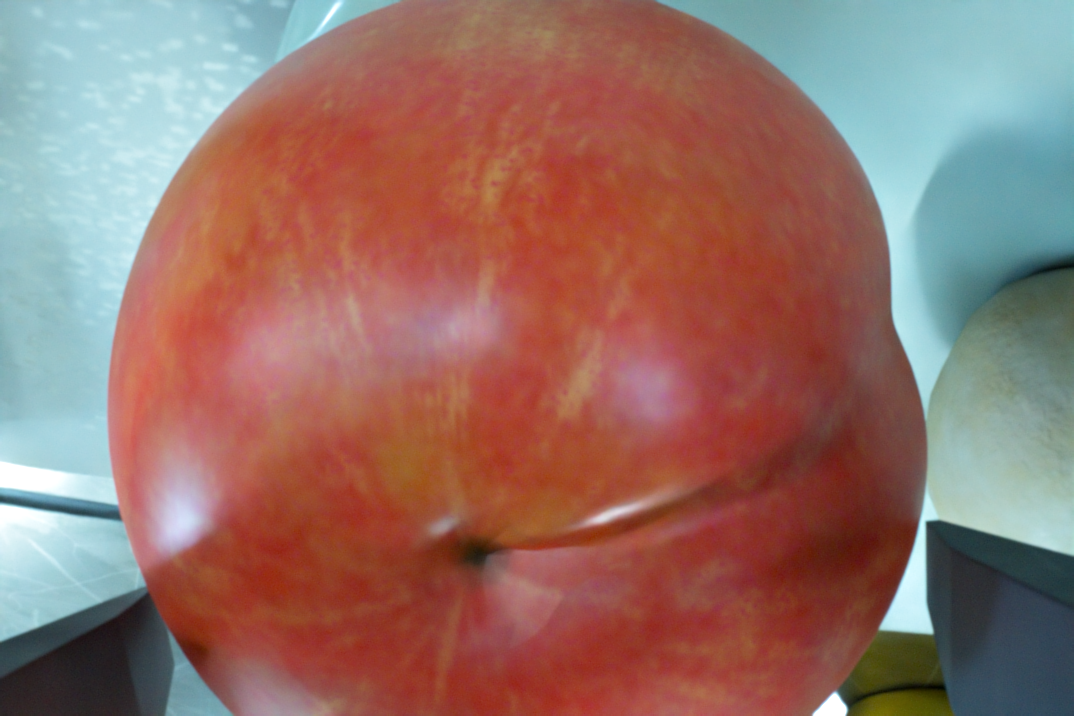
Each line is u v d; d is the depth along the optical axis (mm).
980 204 246
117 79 301
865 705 594
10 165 325
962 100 227
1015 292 252
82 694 171
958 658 177
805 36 220
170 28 288
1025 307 248
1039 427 241
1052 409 240
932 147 236
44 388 400
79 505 535
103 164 322
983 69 222
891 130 234
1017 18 213
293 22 241
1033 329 245
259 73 296
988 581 164
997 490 248
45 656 163
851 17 216
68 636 171
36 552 565
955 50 219
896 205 248
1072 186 240
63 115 310
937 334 276
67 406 407
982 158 237
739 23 219
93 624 176
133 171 324
